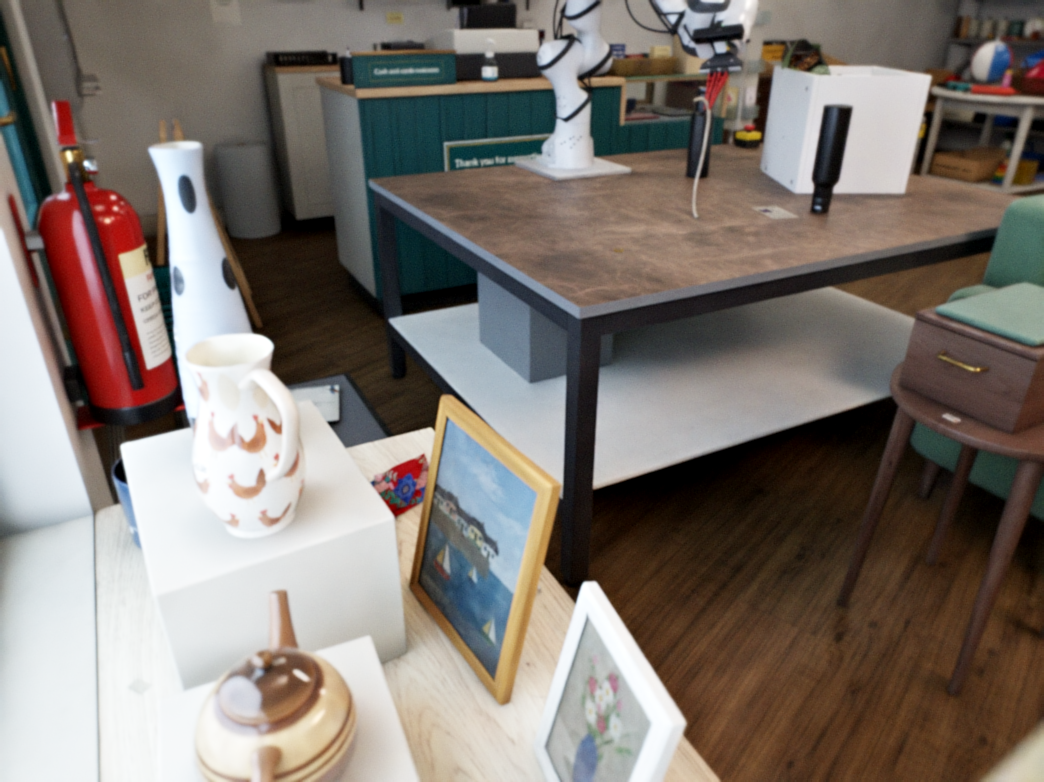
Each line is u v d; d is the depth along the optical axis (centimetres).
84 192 111.8
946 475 215.7
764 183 237.2
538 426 192.9
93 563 112.5
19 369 109.5
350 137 301.2
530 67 320.1
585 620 76.0
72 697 90.7
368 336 304.9
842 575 177.7
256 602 82.3
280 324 316.1
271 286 358.6
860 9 612.2
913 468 219.0
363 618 91.2
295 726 61.1
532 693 91.9
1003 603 169.5
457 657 97.0
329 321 319.2
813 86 211.7
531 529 83.1
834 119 191.6
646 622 164.0
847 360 229.3
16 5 204.0
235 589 80.3
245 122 435.5
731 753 135.4
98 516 123.4
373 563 88.6
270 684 61.7
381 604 91.8
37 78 215.6
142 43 397.2
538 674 94.6
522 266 161.2
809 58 230.6
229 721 61.0
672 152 286.8
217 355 81.3
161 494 91.2
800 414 198.9
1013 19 624.3
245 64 423.4
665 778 81.9
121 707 90.0
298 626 86.6
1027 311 132.7
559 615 103.7
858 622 164.2
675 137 354.3
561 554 172.8
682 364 226.4
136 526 112.6
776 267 161.1
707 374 220.3
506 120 311.6
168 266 283.7
